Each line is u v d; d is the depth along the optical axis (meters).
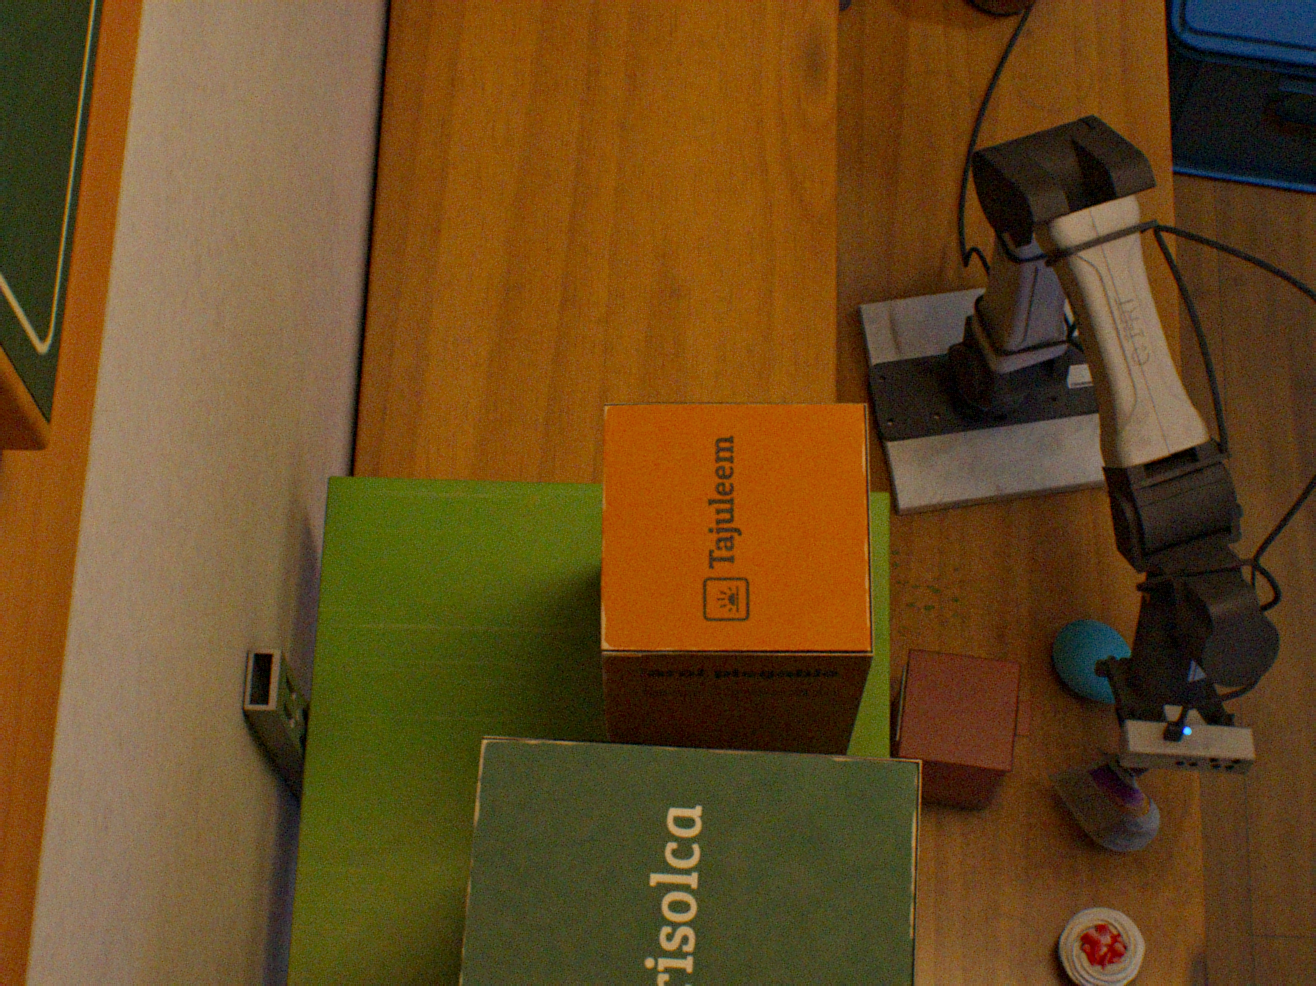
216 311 0.953
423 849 1.091
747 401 1.335
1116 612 2.109
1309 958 2.899
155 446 0.851
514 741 0.863
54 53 0.631
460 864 1.089
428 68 1.407
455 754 1.106
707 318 1.352
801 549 0.938
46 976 0.724
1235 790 2.970
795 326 1.350
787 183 1.380
